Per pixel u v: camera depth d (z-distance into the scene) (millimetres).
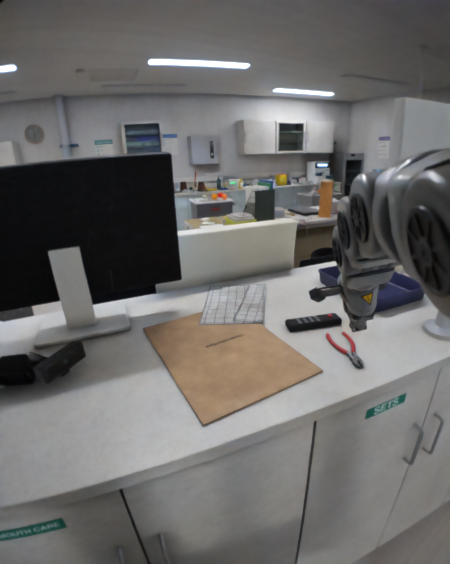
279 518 749
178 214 5672
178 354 787
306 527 825
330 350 789
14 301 823
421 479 1031
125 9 2061
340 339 833
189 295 1128
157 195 850
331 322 891
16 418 596
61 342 848
